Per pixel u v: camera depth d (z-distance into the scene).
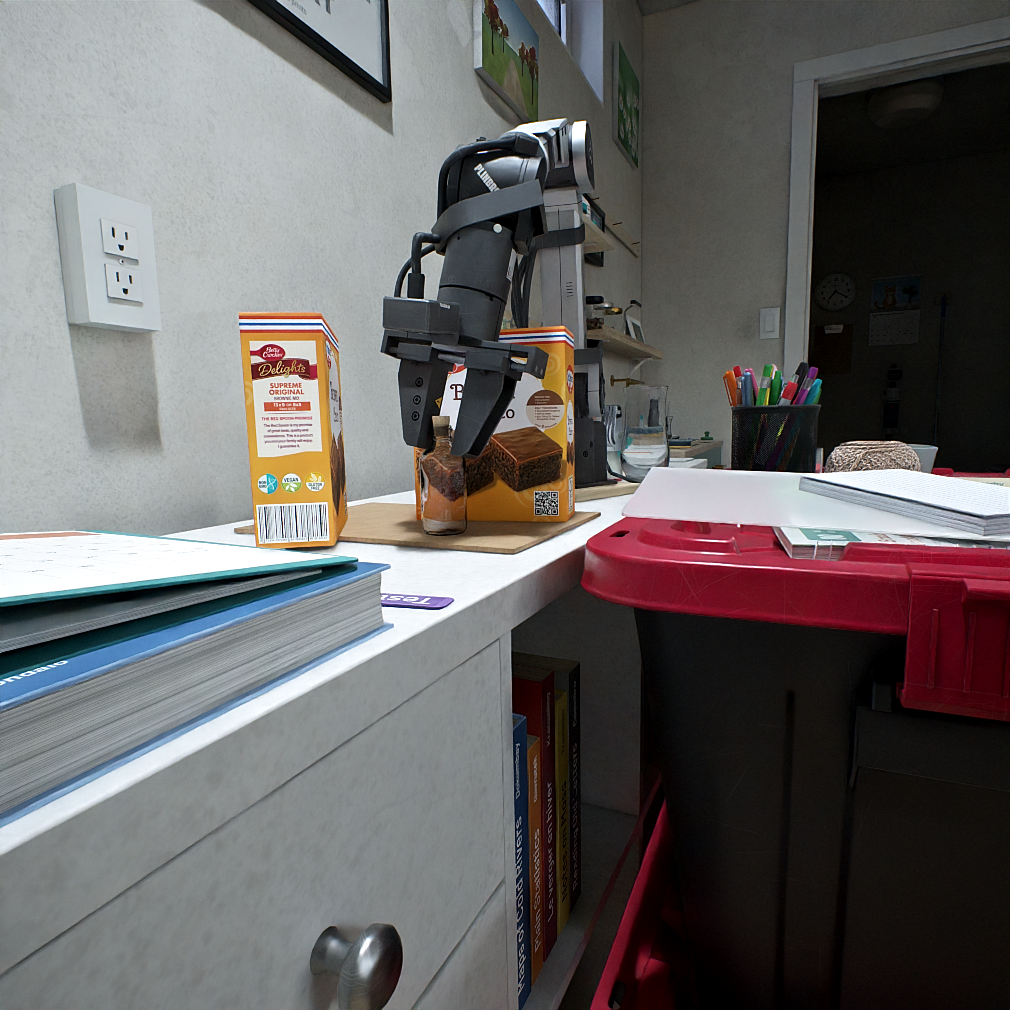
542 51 1.586
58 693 0.177
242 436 0.775
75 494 0.597
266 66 0.787
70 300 0.578
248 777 0.222
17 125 0.541
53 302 0.573
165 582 0.218
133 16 0.630
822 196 4.226
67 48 0.575
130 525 0.648
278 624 0.252
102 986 0.181
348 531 0.582
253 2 0.759
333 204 0.908
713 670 0.399
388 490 1.057
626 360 2.460
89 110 0.595
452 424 0.619
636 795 0.757
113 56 0.614
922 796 0.368
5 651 0.196
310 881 0.256
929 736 0.338
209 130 0.715
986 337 3.968
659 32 2.476
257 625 0.242
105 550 0.301
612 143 2.178
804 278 2.372
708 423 2.594
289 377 0.490
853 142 3.683
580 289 0.807
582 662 0.765
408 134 1.071
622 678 0.745
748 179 2.418
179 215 0.685
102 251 0.579
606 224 2.106
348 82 0.927
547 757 0.540
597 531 0.584
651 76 2.509
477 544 0.506
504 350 0.514
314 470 0.502
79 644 0.201
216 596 0.246
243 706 0.232
